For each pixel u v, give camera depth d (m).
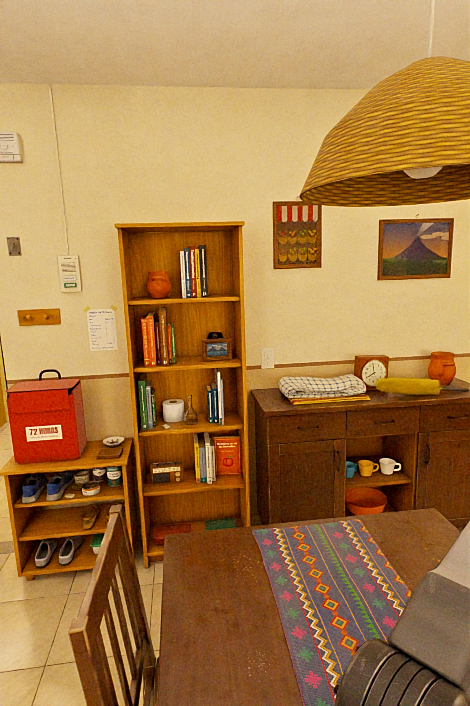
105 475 2.426
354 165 0.526
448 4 1.566
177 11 1.548
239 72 2.042
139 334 2.373
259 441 2.434
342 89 2.277
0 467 3.645
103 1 1.480
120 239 2.019
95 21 1.596
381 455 2.674
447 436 2.299
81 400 2.319
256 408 2.471
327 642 0.940
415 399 2.236
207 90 2.198
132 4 1.501
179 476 2.389
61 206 2.214
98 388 2.411
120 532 1.138
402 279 2.493
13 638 1.938
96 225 2.252
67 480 2.357
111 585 1.029
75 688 1.698
